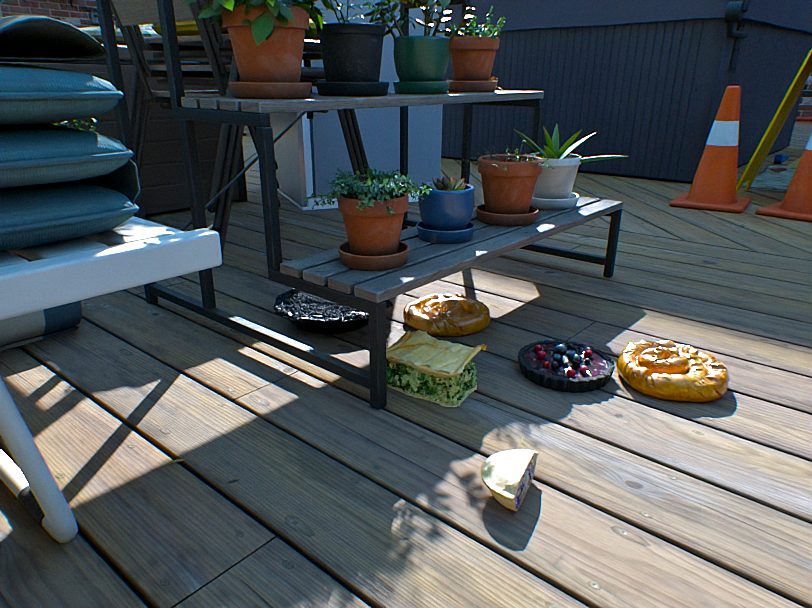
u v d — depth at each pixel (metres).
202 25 1.538
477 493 0.775
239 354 1.157
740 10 2.563
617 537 0.704
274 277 1.052
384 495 0.769
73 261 0.558
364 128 2.370
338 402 0.988
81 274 0.564
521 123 3.466
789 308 1.396
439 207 1.126
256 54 1.022
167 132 2.223
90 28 2.077
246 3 0.985
